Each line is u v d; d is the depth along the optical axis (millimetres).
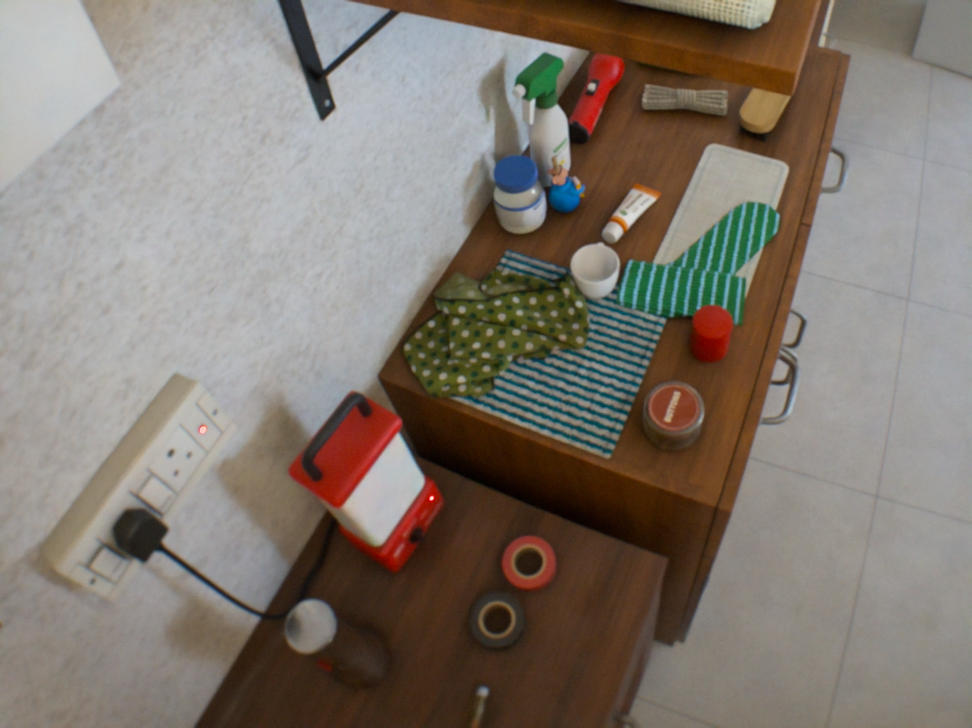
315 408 804
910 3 3092
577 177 1168
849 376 1848
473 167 1056
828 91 1296
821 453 1701
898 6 3076
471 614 759
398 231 899
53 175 442
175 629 628
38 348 451
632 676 893
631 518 914
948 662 1322
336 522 856
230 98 587
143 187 519
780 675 1342
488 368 911
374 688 713
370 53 760
